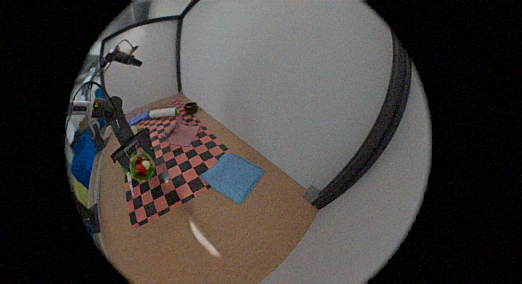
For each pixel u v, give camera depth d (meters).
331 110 0.199
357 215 0.092
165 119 0.581
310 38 0.149
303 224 0.241
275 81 0.273
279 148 0.362
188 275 0.101
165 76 0.787
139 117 0.567
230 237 0.210
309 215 0.261
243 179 0.345
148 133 0.253
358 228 0.069
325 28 0.109
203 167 0.364
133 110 0.687
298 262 0.116
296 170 0.342
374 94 0.108
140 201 0.213
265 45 0.235
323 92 0.196
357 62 0.106
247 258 0.169
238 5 0.186
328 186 0.251
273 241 0.207
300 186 0.343
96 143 0.228
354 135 0.175
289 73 0.234
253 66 0.298
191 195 0.281
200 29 0.382
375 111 0.119
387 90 0.076
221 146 0.455
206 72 0.504
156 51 0.556
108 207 0.124
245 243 0.201
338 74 0.152
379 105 0.106
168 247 0.147
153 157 0.243
